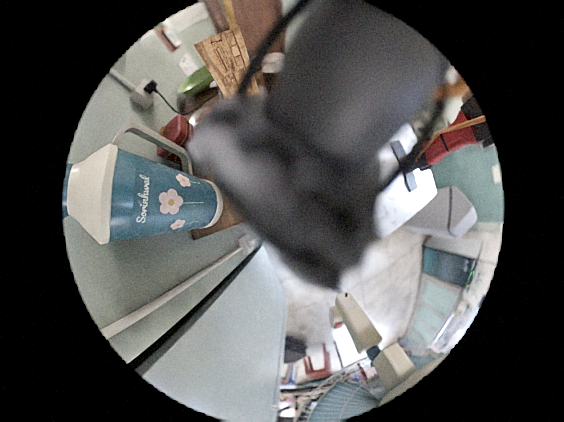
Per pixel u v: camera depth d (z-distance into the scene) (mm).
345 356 902
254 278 610
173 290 154
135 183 71
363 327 208
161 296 120
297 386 776
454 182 489
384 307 929
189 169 211
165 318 101
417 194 298
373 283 969
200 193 204
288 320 1014
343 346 931
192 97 324
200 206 203
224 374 96
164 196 119
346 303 348
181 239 253
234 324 288
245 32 489
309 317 1001
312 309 1005
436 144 114
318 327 985
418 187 298
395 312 898
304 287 1022
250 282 549
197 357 94
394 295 927
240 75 112
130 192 65
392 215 306
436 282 540
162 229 129
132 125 58
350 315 280
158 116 199
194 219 196
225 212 288
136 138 131
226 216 288
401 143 308
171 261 195
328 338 963
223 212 288
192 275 238
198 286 238
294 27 482
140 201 80
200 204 203
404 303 892
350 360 878
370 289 967
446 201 413
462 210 233
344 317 298
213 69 79
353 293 982
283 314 726
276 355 339
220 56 65
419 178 298
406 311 869
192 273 242
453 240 471
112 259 54
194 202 185
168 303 131
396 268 951
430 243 806
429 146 142
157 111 189
